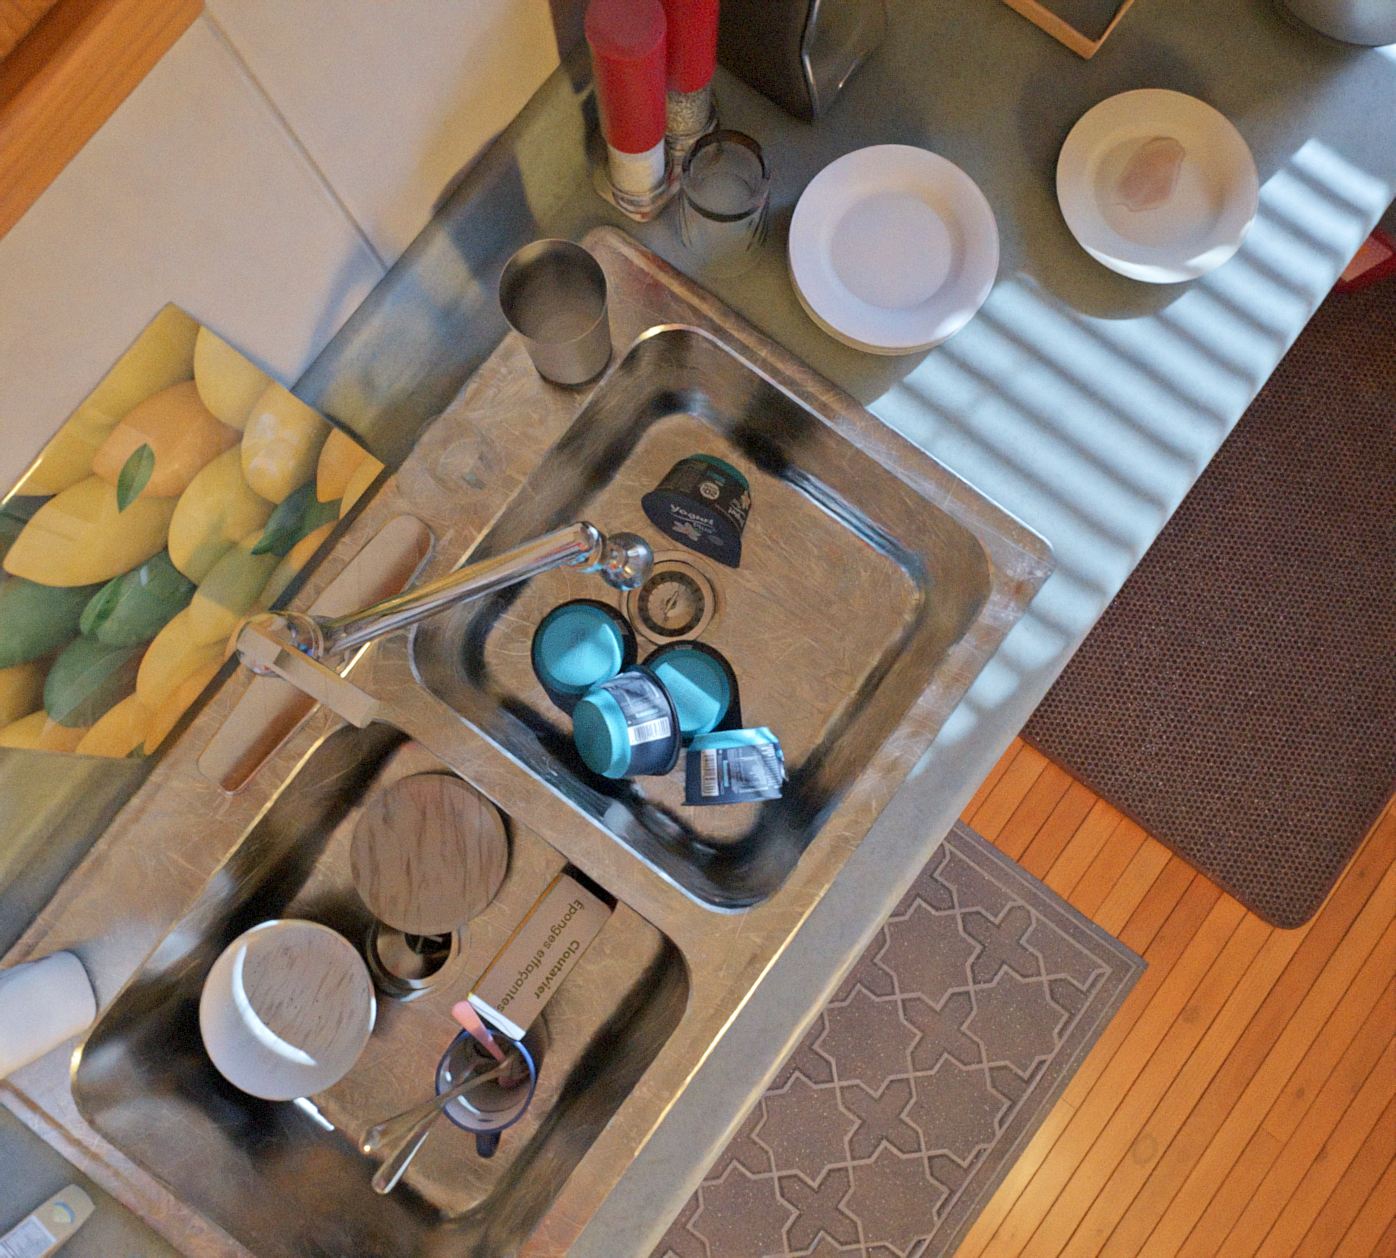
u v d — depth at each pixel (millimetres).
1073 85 799
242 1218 715
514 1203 787
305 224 577
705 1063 711
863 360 771
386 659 739
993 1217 1492
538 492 800
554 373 726
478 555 771
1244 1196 1498
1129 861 1553
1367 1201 1499
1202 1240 1491
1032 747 1571
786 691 910
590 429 811
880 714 801
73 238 443
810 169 789
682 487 839
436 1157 861
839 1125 1499
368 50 529
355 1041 829
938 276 754
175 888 719
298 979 864
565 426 760
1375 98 800
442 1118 865
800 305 776
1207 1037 1524
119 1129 712
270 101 492
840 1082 1506
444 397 765
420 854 882
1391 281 1657
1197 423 768
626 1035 832
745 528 927
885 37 802
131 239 472
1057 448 765
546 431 760
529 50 662
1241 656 1579
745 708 908
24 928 715
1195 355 774
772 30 717
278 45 473
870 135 792
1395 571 1600
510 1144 862
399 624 644
